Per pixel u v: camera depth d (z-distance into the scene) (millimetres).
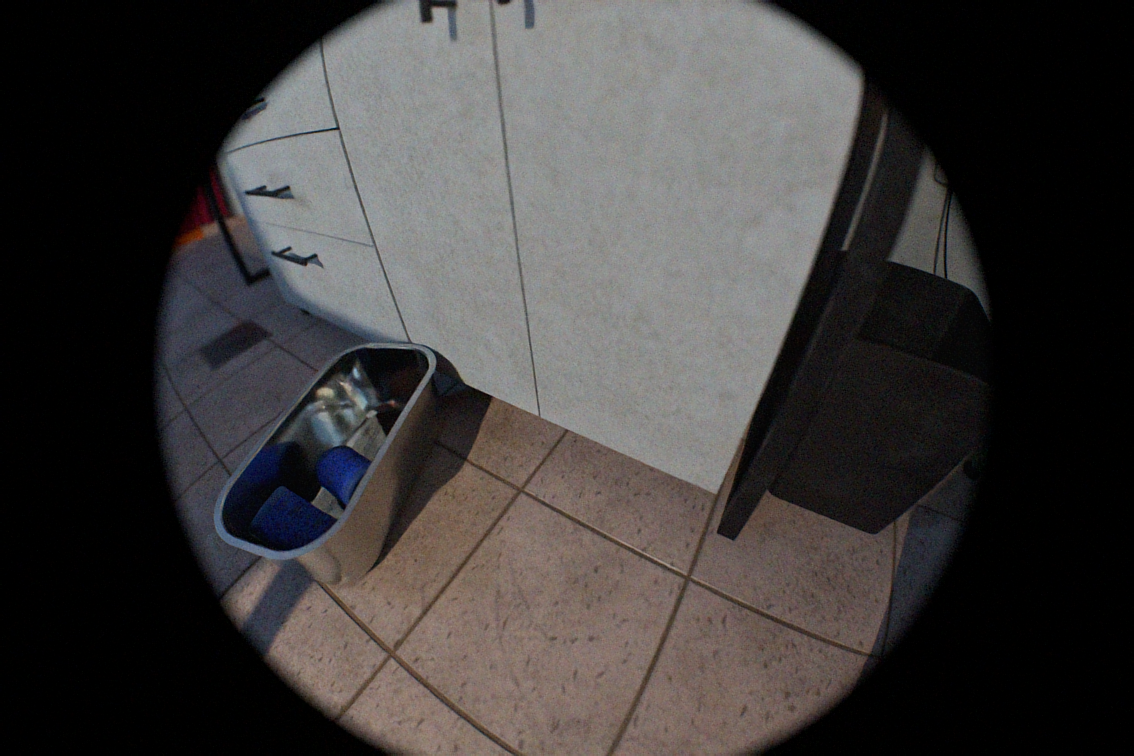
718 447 466
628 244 366
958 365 467
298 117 506
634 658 436
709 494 613
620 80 279
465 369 683
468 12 296
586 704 399
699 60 243
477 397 807
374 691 401
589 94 297
